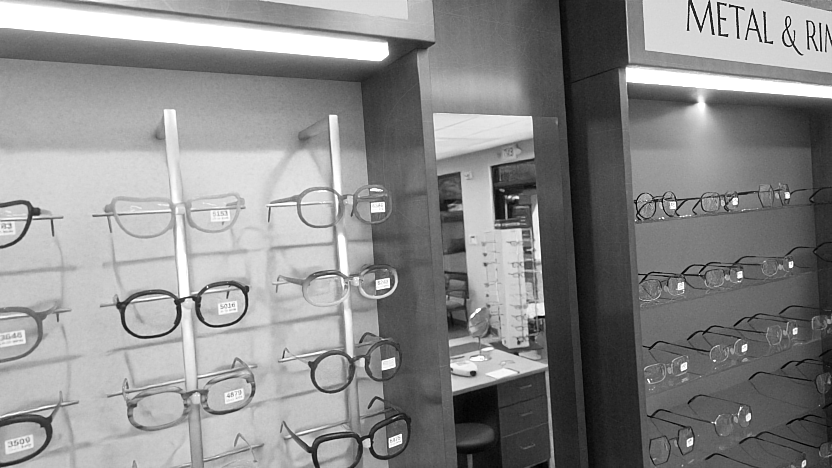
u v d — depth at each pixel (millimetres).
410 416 777
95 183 667
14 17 500
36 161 638
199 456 597
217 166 736
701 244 1259
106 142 673
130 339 683
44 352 640
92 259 664
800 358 1461
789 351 1435
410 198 729
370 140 827
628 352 890
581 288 970
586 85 926
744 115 1349
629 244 874
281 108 780
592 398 967
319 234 806
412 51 695
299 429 787
